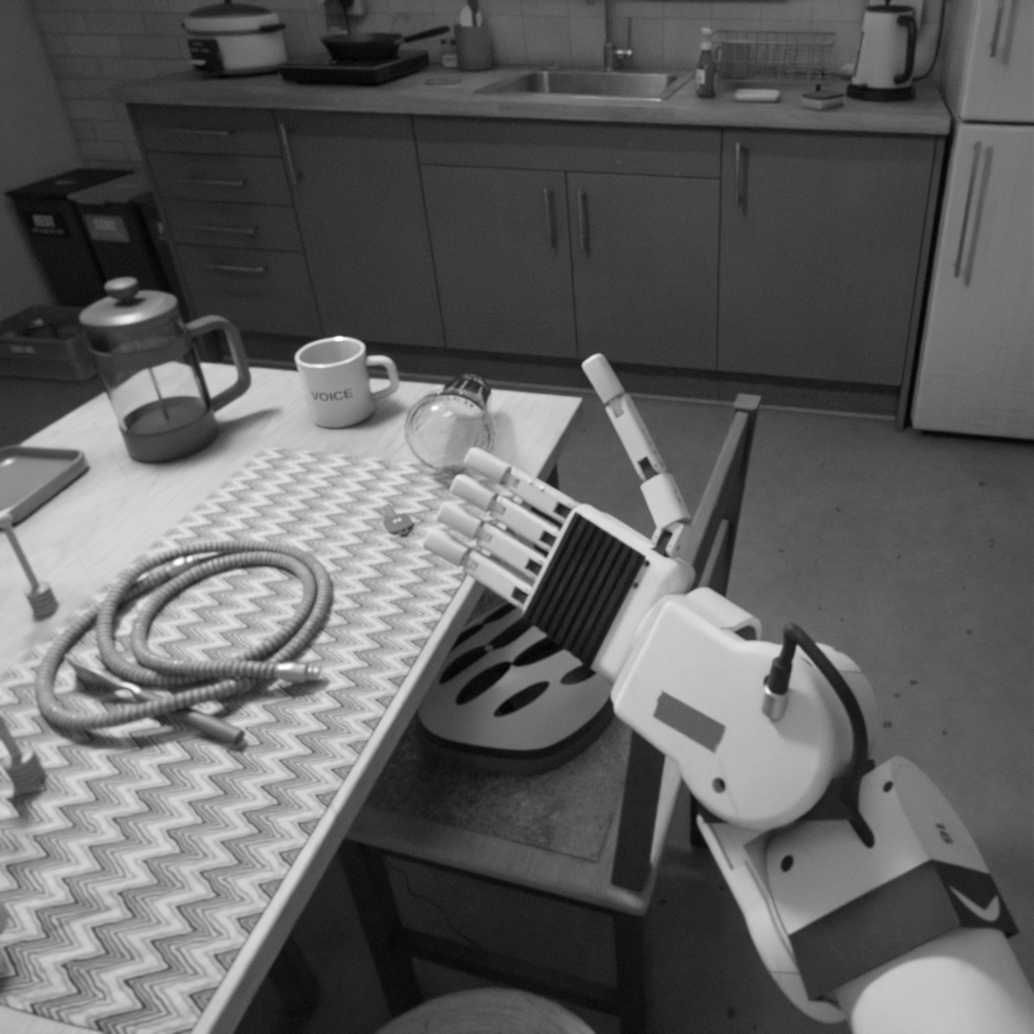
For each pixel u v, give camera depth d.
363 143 2.338
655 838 0.893
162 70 2.967
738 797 0.387
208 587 0.815
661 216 2.285
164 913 0.546
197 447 1.020
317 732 0.668
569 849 0.880
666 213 2.278
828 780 0.378
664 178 2.233
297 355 1.053
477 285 2.487
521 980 1.007
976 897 0.372
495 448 1.035
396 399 1.142
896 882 0.364
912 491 2.206
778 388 2.545
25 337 2.676
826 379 2.430
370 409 1.096
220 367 1.224
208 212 2.532
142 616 0.764
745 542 2.022
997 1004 0.333
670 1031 1.126
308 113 2.325
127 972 0.515
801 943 0.375
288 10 2.779
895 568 1.941
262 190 2.464
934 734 1.541
